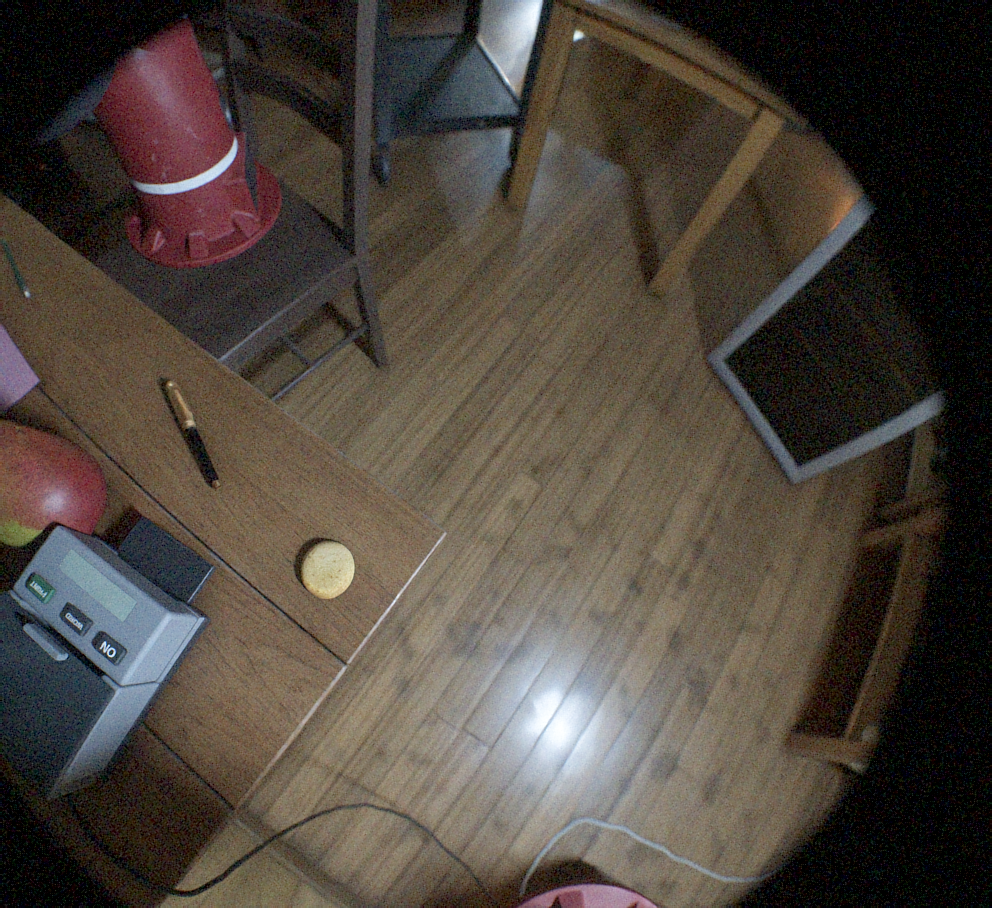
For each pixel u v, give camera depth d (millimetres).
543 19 1168
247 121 872
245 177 496
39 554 331
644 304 1486
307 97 707
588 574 1184
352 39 549
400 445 1272
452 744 1037
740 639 1148
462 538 1196
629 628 1144
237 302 856
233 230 539
